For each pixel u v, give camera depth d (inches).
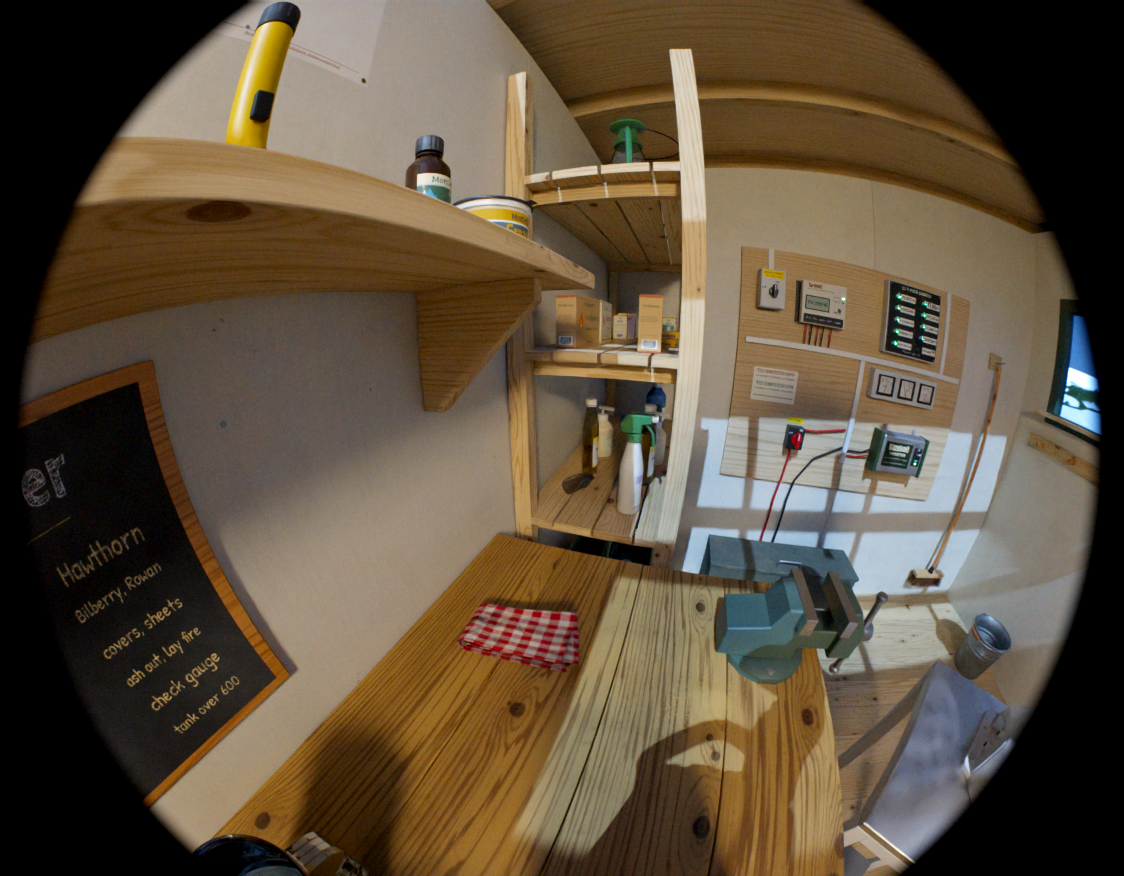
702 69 20.55
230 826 3.89
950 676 9.79
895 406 42.06
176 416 5.94
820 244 39.54
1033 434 23.53
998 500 33.30
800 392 49.02
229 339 7.27
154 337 4.83
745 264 45.45
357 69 7.12
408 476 16.81
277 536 9.78
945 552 43.62
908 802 4.78
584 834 7.47
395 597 16.29
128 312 3.62
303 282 7.77
